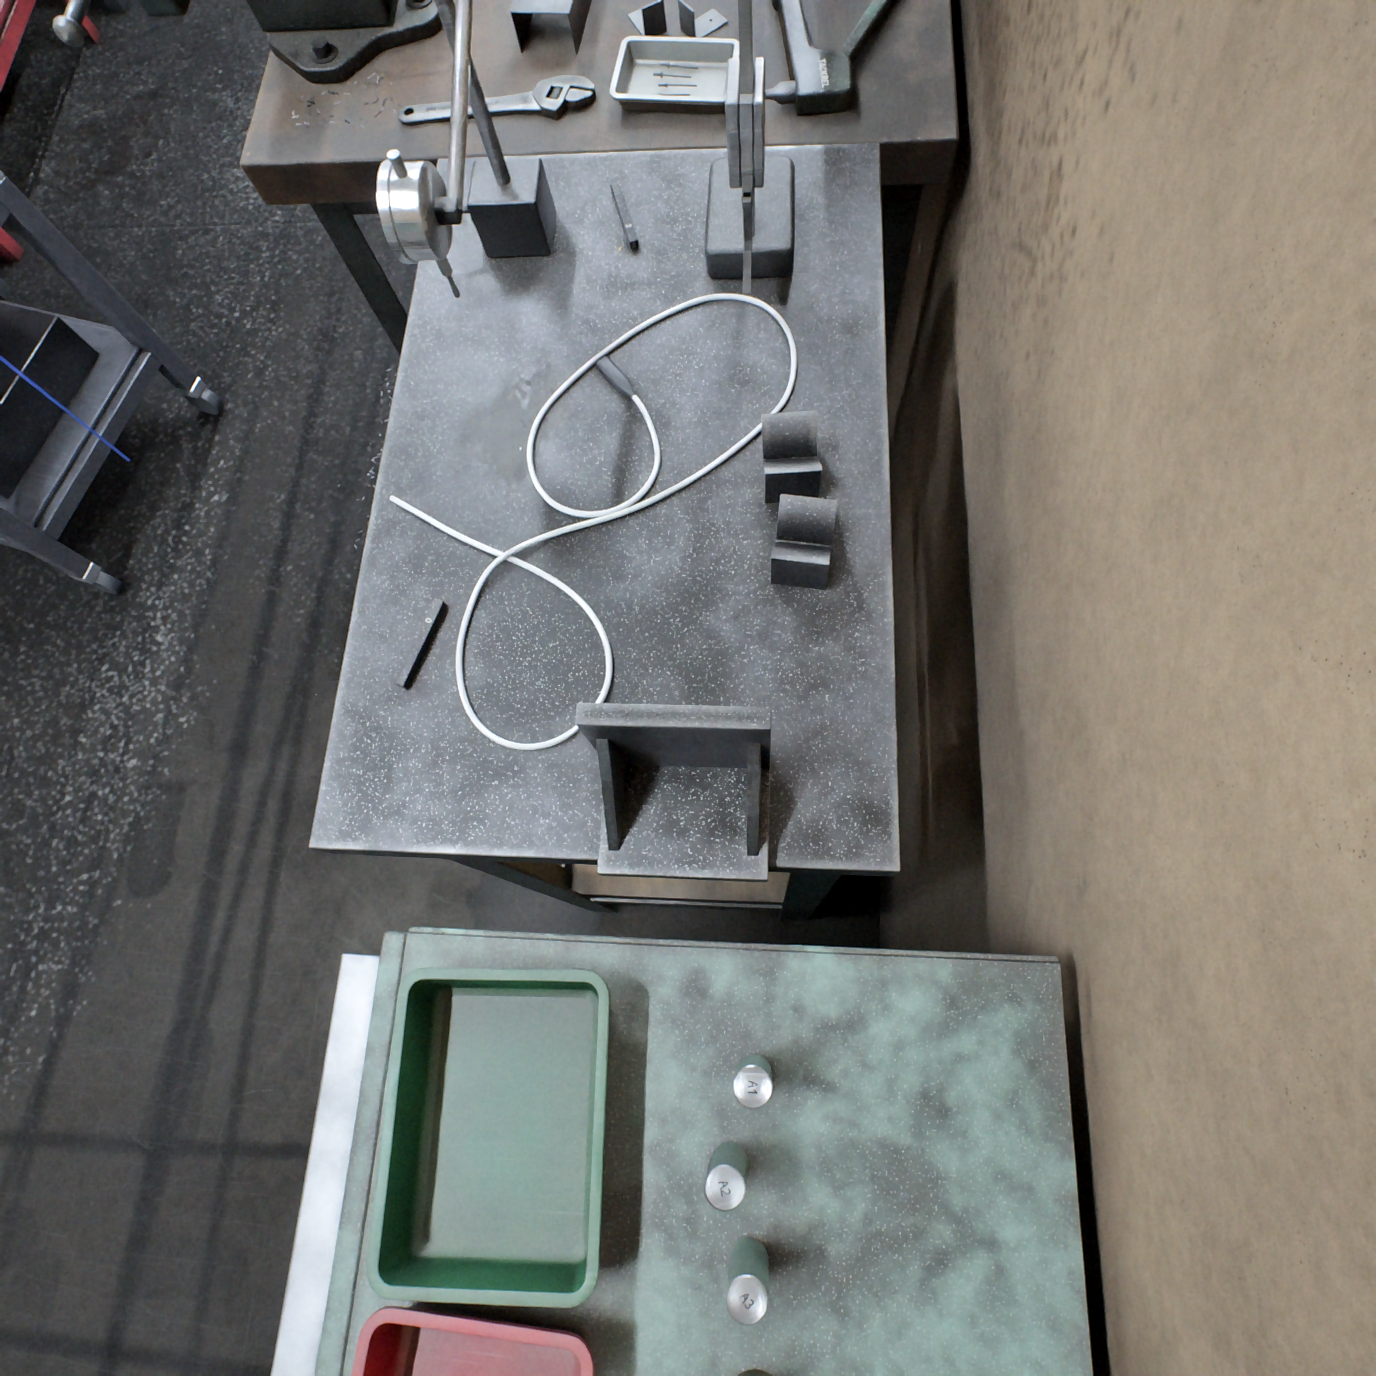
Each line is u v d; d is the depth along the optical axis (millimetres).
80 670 1663
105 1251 1338
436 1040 488
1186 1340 367
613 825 543
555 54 865
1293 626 301
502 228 704
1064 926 529
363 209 932
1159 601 407
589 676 607
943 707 922
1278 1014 305
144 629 1680
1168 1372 383
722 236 684
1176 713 388
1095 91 504
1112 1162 447
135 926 1496
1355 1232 265
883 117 803
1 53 1967
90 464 1573
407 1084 462
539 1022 488
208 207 2025
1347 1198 268
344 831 586
